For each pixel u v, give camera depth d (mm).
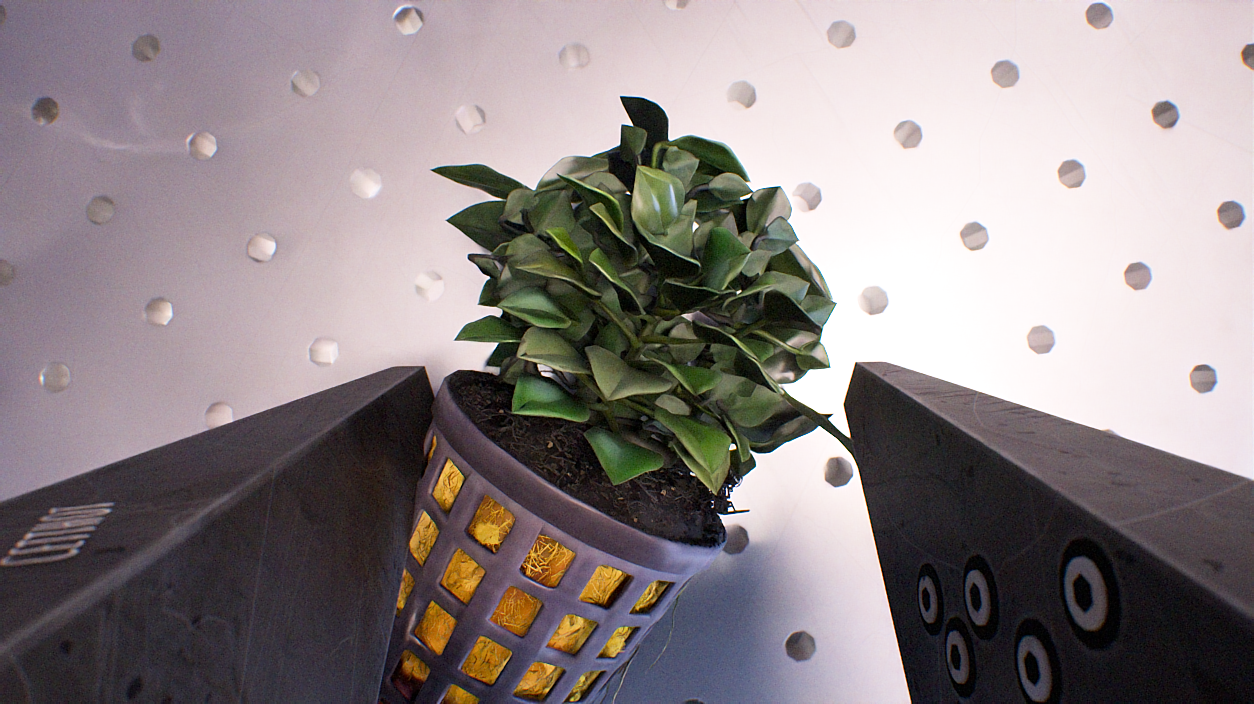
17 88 167
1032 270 167
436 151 167
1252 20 170
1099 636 59
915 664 100
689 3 170
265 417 94
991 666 78
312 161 167
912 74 169
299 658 79
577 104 168
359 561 97
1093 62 169
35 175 166
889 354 165
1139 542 55
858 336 165
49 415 163
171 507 64
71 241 165
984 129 168
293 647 78
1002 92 169
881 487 114
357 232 166
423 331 165
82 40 168
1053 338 166
